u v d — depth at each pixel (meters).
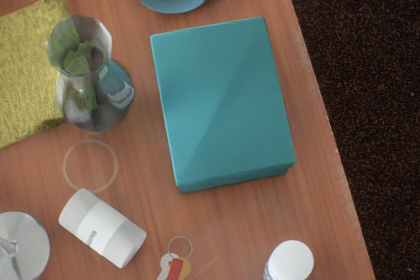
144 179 0.984
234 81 0.936
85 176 0.984
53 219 0.971
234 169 0.913
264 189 0.982
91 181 0.982
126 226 0.927
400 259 1.762
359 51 1.874
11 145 0.992
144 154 0.991
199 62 0.942
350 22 1.891
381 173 1.807
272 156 0.916
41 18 1.018
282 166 0.923
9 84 1.004
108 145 0.993
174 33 0.950
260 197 0.980
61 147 0.992
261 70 0.940
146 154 0.991
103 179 0.983
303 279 0.845
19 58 1.013
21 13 1.024
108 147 0.992
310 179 0.985
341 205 0.978
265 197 0.980
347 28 1.887
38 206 0.975
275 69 0.941
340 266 0.961
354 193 1.796
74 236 0.967
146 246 0.965
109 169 0.986
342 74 1.860
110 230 0.920
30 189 0.979
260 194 0.980
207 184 0.958
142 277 0.956
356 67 1.865
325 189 0.982
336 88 1.853
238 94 0.933
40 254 0.953
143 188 0.981
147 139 0.995
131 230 0.926
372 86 1.854
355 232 0.970
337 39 1.880
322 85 1.854
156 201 0.977
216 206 0.977
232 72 0.939
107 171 0.985
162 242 0.966
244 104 0.930
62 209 0.974
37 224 0.962
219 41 0.948
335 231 0.970
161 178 0.984
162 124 1.000
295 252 0.850
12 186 0.980
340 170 0.988
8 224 0.960
